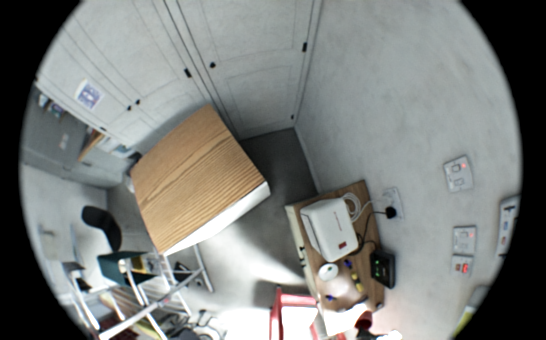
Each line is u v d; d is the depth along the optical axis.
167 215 0.603
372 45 0.289
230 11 0.351
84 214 0.566
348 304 0.431
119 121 0.613
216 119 0.746
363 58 0.363
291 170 1.460
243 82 0.814
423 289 0.180
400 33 0.162
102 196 1.294
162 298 0.475
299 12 0.407
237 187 0.641
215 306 1.030
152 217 0.598
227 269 1.185
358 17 0.254
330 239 0.359
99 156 0.886
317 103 0.890
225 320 0.891
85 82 0.204
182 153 0.696
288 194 1.394
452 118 0.134
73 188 0.667
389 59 0.260
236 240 1.276
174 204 0.620
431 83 0.161
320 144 1.061
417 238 0.292
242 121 1.236
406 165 0.345
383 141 0.437
